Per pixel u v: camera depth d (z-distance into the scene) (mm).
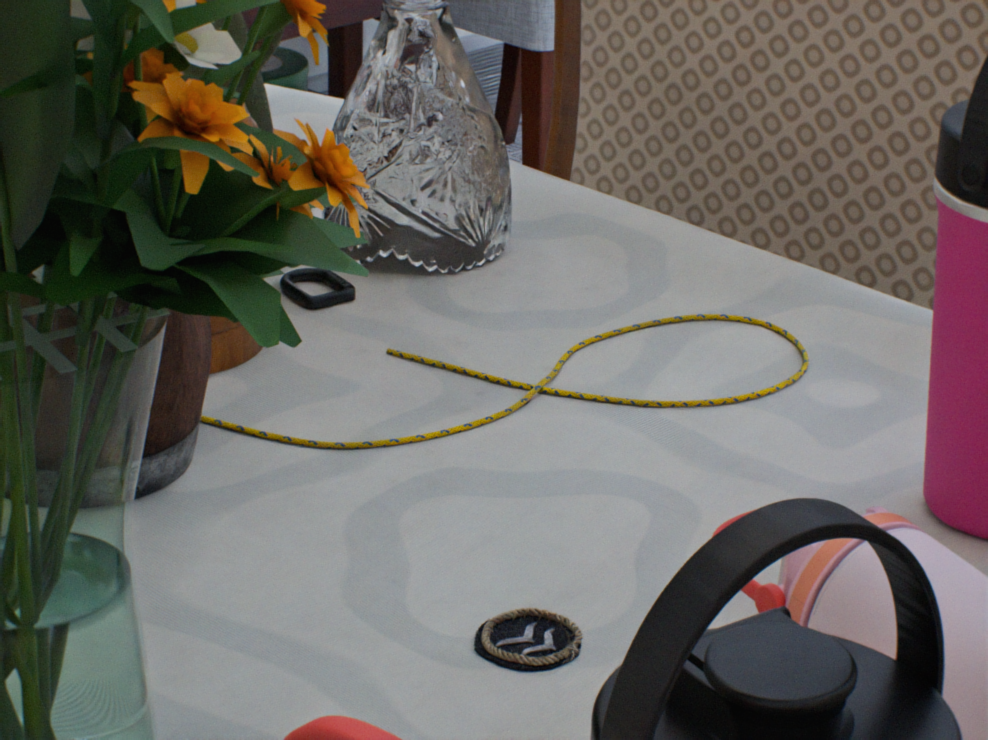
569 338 1248
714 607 517
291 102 1598
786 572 903
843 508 546
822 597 884
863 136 1456
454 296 1301
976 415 1012
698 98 1548
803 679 541
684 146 1563
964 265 989
